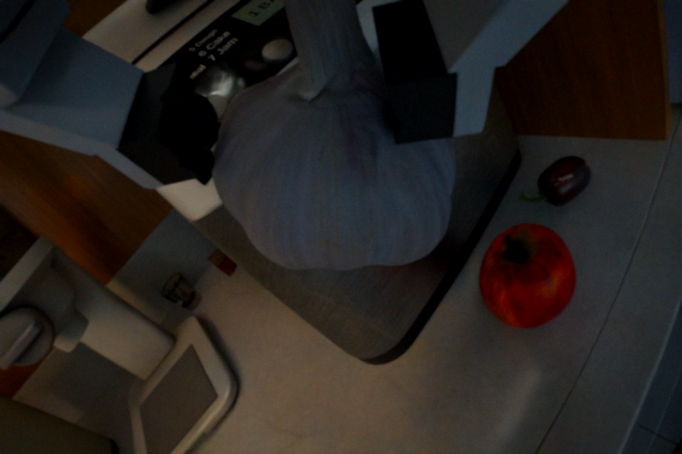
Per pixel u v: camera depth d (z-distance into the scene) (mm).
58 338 291
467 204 257
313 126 63
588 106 262
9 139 421
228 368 361
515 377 196
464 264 268
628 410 144
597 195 242
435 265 245
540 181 260
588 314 191
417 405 224
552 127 309
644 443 275
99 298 391
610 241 212
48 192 461
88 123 50
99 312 391
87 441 344
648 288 175
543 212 269
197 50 214
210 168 68
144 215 547
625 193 226
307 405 280
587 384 165
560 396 170
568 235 239
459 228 255
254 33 212
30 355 240
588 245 222
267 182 62
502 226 288
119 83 57
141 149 55
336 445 236
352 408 253
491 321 235
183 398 354
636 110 230
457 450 184
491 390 200
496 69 309
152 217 554
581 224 237
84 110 50
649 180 218
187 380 375
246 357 374
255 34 212
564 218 251
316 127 62
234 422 311
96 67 54
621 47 206
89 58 53
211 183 164
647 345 157
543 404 173
